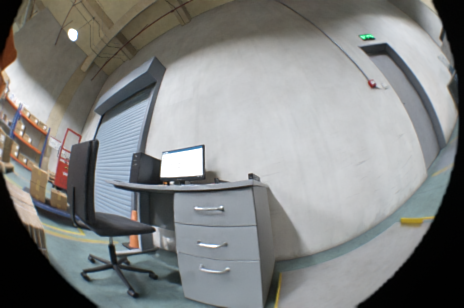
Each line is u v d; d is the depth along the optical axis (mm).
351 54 1351
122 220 555
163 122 1948
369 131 875
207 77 2099
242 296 218
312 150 1062
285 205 915
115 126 2500
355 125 975
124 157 1823
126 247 701
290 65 1640
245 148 1315
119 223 476
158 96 2376
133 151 1801
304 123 1214
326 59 1476
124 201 1360
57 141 2658
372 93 1006
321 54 1546
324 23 1873
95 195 1619
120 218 575
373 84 1001
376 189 598
